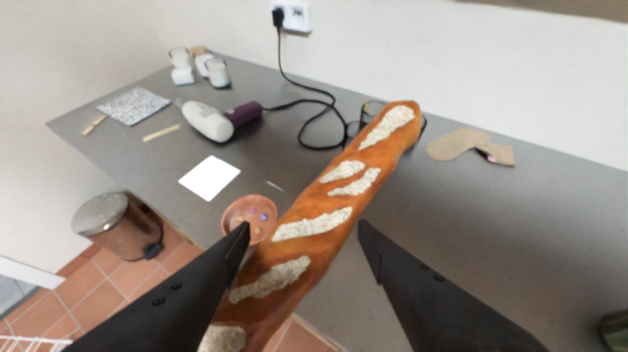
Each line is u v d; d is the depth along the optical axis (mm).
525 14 447
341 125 647
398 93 697
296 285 114
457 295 73
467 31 513
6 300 1162
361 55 680
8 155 883
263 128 645
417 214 453
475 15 488
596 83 455
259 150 585
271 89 788
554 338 316
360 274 380
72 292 1186
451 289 76
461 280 371
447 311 66
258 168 544
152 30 1139
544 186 492
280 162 556
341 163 151
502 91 552
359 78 733
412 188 496
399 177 517
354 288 366
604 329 314
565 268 379
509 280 369
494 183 501
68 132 652
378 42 630
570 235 417
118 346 55
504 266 383
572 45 439
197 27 978
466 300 71
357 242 418
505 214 449
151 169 548
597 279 366
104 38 996
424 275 84
